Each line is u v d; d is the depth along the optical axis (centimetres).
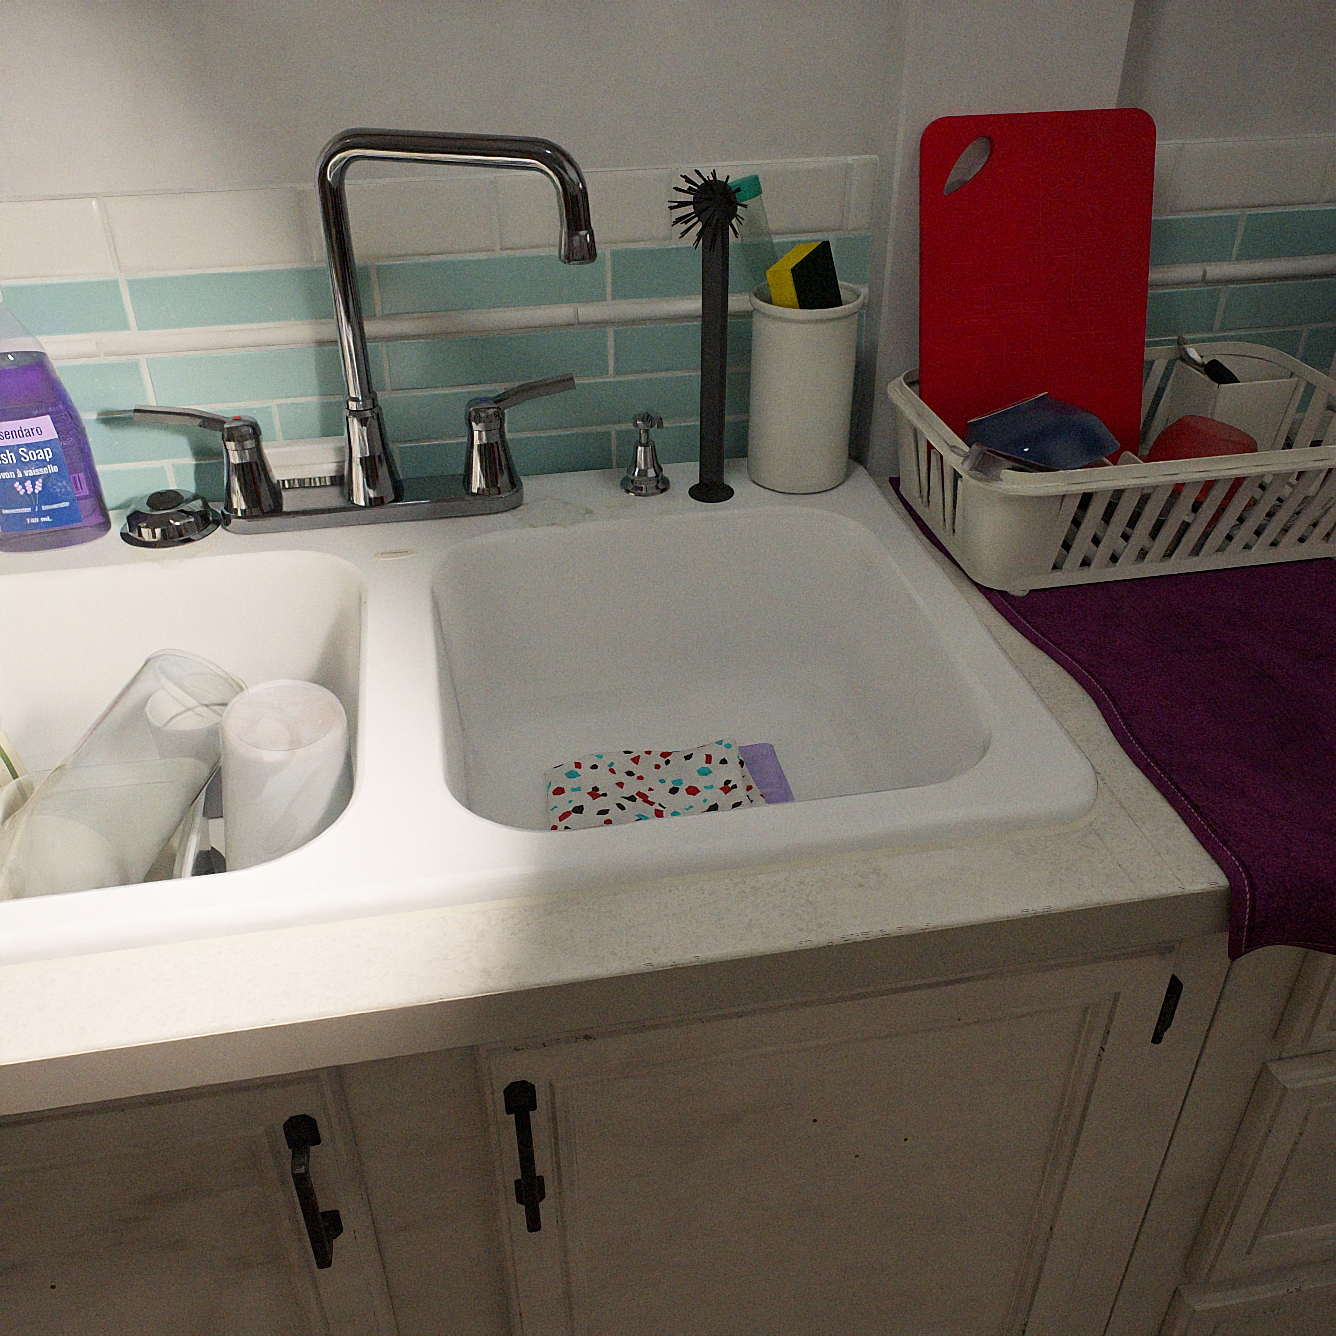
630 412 117.5
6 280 101.7
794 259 103.8
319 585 104.6
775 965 69.6
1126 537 108.2
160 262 102.9
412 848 73.3
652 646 114.4
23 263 101.0
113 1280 78.9
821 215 110.7
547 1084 75.6
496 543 106.7
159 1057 64.8
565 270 109.3
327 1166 75.5
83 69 95.4
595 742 112.5
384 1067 74.7
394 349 110.3
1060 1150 89.4
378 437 105.1
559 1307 88.2
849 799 76.7
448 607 104.4
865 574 106.6
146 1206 75.7
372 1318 84.9
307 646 107.9
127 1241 77.1
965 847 75.8
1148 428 128.7
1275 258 121.2
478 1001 66.9
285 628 107.0
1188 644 93.6
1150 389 118.2
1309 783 79.8
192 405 109.8
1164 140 113.8
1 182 98.6
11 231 99.6
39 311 103.3
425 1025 67.1
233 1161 74.9
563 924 70.7
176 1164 74.2
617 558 109.6
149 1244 77.7
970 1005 78.4
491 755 109.9
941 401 110.2
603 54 101.5
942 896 72.3
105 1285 79.1
